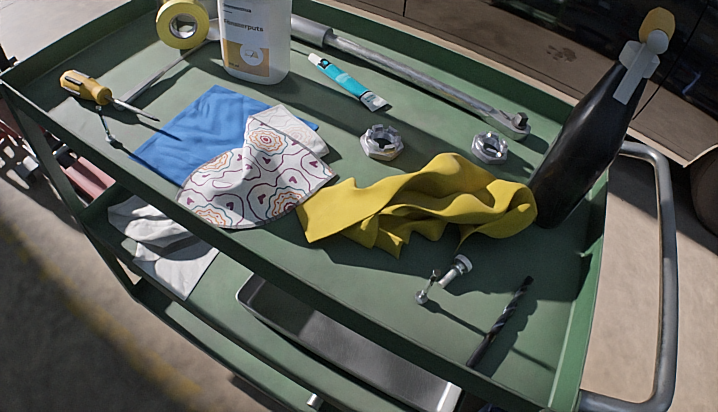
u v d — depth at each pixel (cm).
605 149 33.2
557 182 38.1
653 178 179.9
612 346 119.4
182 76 53.5
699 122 126.2
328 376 63.0
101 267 117.7
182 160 43.6
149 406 94.3
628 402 26.8
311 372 63.1
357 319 31.8
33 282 109.9
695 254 150.4
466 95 54.2
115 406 92.5
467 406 104.6
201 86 52.4
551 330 35.5
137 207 78.1
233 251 35.4
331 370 63.7
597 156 33.6
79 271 115.4
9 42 196.4
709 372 113.5
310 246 38.7
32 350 96.7
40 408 87.1
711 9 101.2
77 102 48.2
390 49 63.5
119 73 52.9
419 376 64.1
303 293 33.6
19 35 201.8
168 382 99.4
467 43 165.4
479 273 38.9
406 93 56.2
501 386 28.0
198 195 40.6
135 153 43.5
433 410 60.5
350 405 60.3
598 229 40.4
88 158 41.4
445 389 62.9
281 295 70.8
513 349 34.0
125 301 112.0
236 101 50.9
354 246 39.3
